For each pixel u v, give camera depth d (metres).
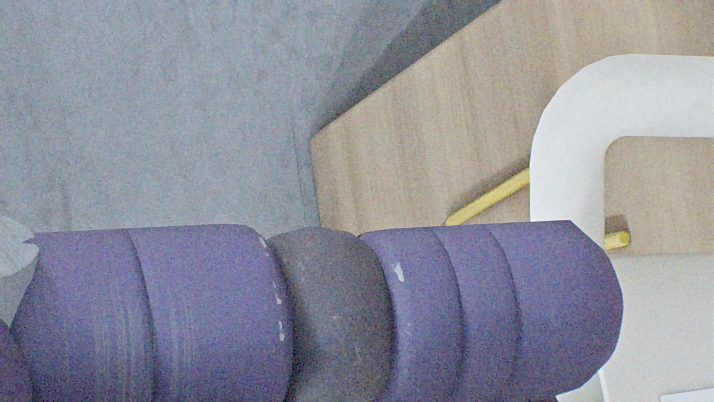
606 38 0.533
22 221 0.772
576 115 0.385
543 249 0.140
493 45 0.611
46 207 0.777
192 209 0.797
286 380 0.131
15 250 0.126
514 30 0.594
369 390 0.135
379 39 0.839
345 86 0.830
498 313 0.137
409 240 0.138
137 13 0.804
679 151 0.498
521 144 0.597
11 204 0.772
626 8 0.519
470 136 0.637
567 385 0.143
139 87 0.799
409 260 0.136
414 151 0.690
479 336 0.136
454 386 0.139
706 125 0.397
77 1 0.797
